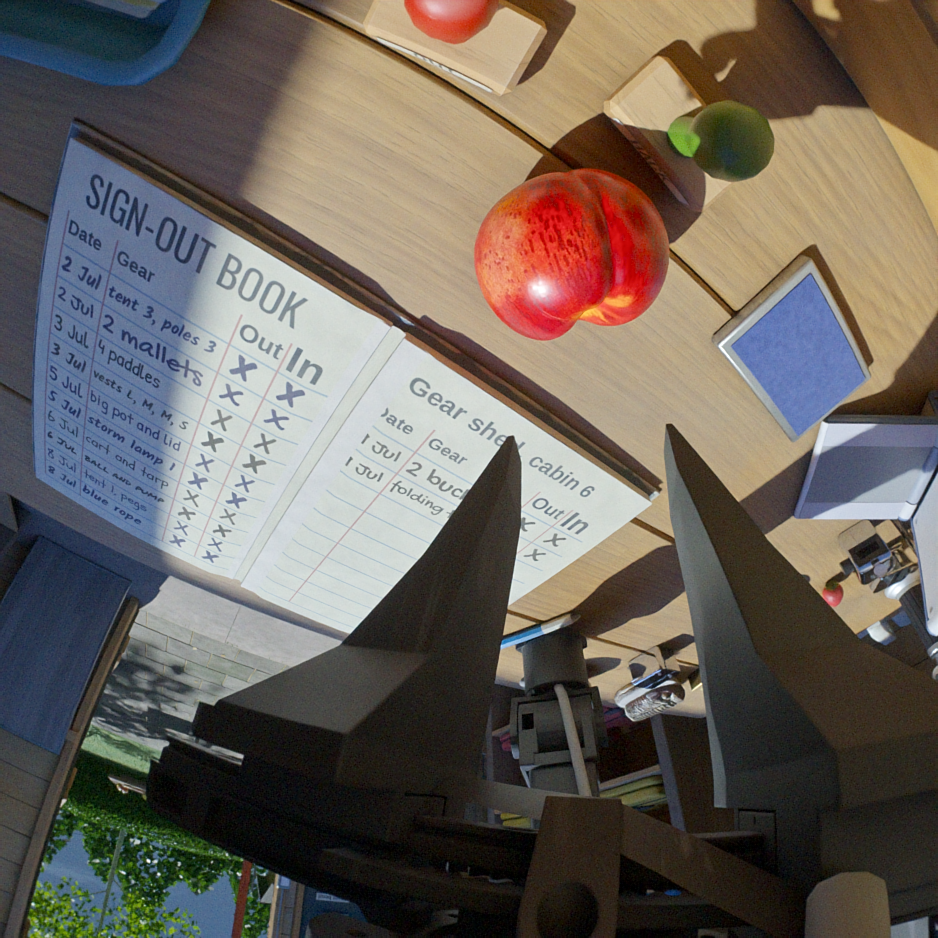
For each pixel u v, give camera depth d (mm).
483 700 89
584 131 167
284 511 303
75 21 106
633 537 335
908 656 1029
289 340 218
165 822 7143
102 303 197
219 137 162
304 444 264
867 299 208
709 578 72
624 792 1207
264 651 2372
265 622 2145
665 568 364
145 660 2654
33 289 195
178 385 231
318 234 195
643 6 130
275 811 61
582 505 293
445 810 69
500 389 248
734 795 59
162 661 2630
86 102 139
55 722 1371
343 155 173
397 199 187
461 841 54
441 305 220
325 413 250
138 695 3241
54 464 271
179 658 2562
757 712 52
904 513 274
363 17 135
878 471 263
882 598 444
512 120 167
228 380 231
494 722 1915
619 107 145
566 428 266
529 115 163
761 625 55
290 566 334
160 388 232
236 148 166
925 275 194
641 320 225
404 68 150
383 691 55
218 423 249
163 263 187
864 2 87
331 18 139
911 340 222
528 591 357
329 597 360
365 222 193
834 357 221
